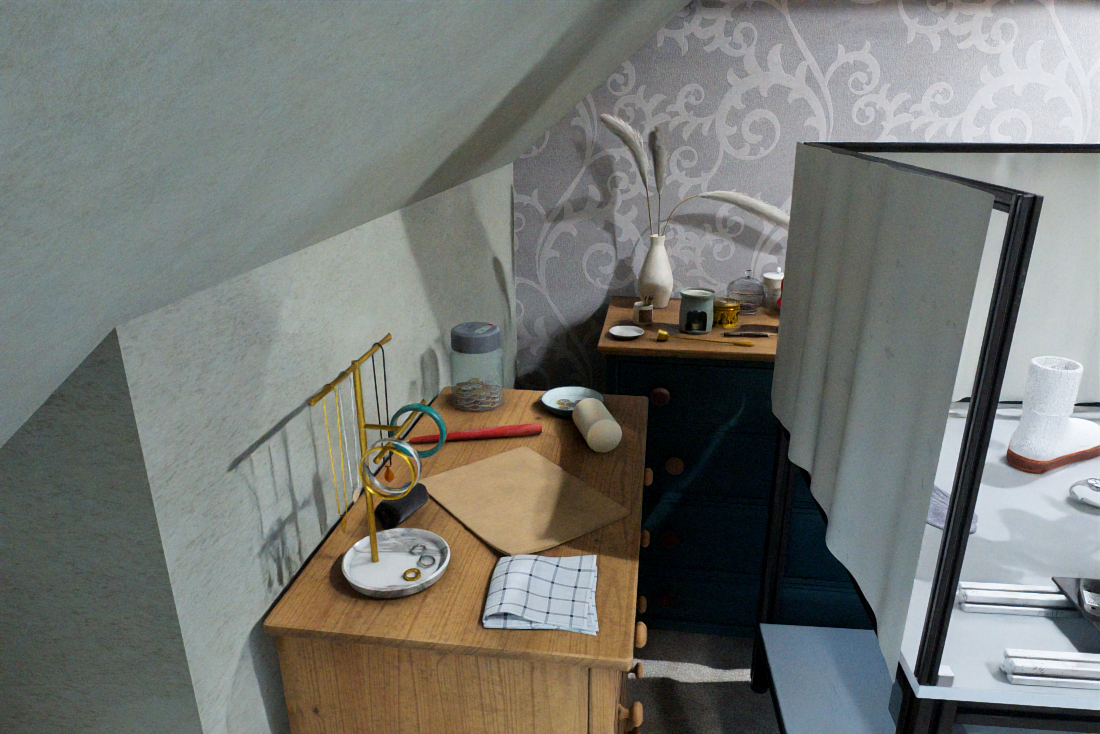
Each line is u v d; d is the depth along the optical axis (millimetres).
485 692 879
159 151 414
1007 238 724
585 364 2491
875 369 1012
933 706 931
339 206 911
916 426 882
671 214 2165
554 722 880
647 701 1986
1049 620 1009
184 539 752
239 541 854
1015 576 1102
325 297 1045
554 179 2297
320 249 1023
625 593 921
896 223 949
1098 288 1633
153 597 743
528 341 2493
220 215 594
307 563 1028
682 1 1895
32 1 247
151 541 719
